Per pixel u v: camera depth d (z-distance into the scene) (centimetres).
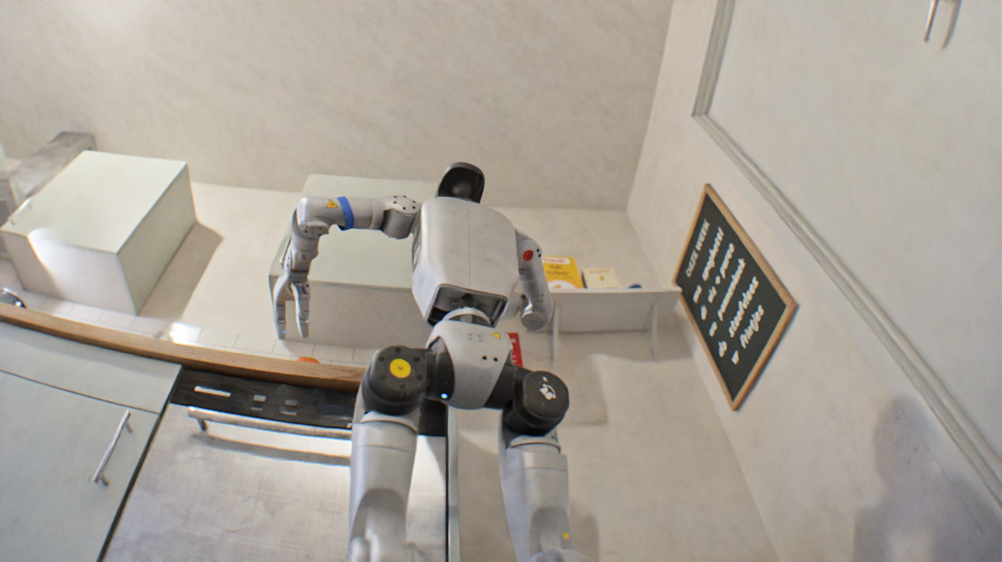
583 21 245.8
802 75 151.4
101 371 97.6
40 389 88.7
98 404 89.8
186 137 265.8
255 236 242.1
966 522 61.6
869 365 101.0
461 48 250.1
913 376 87.0
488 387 75.9
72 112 258.7
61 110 258.0
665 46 250.4
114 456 80.1
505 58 252.4
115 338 104.7
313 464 88.7
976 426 70.8
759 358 144.4
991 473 61.7
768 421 135.8
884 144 113.6
